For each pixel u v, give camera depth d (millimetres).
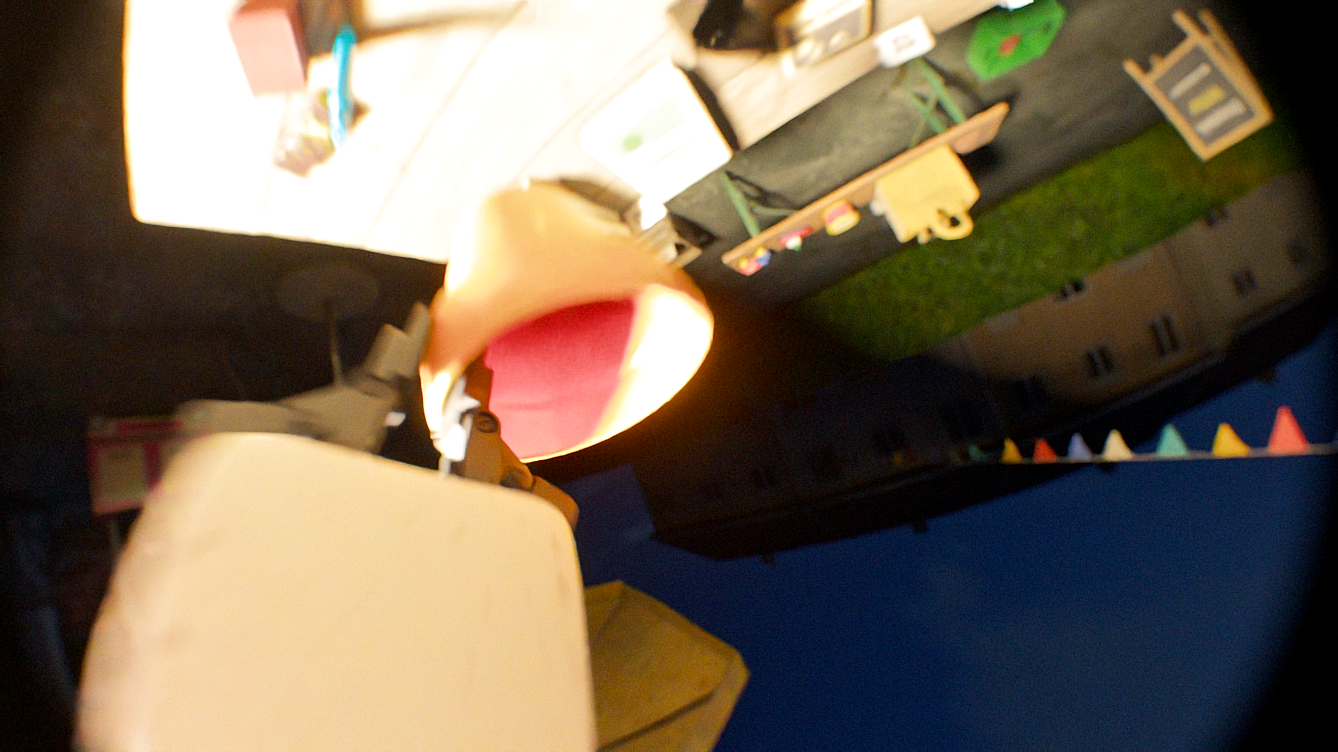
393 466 80
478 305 116
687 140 496
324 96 253
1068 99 1724
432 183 432
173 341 1095
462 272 147
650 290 130
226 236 879
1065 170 3352
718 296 3916
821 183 2214
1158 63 1191
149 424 1342
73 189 394
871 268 5058
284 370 1825
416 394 3266
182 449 1498
